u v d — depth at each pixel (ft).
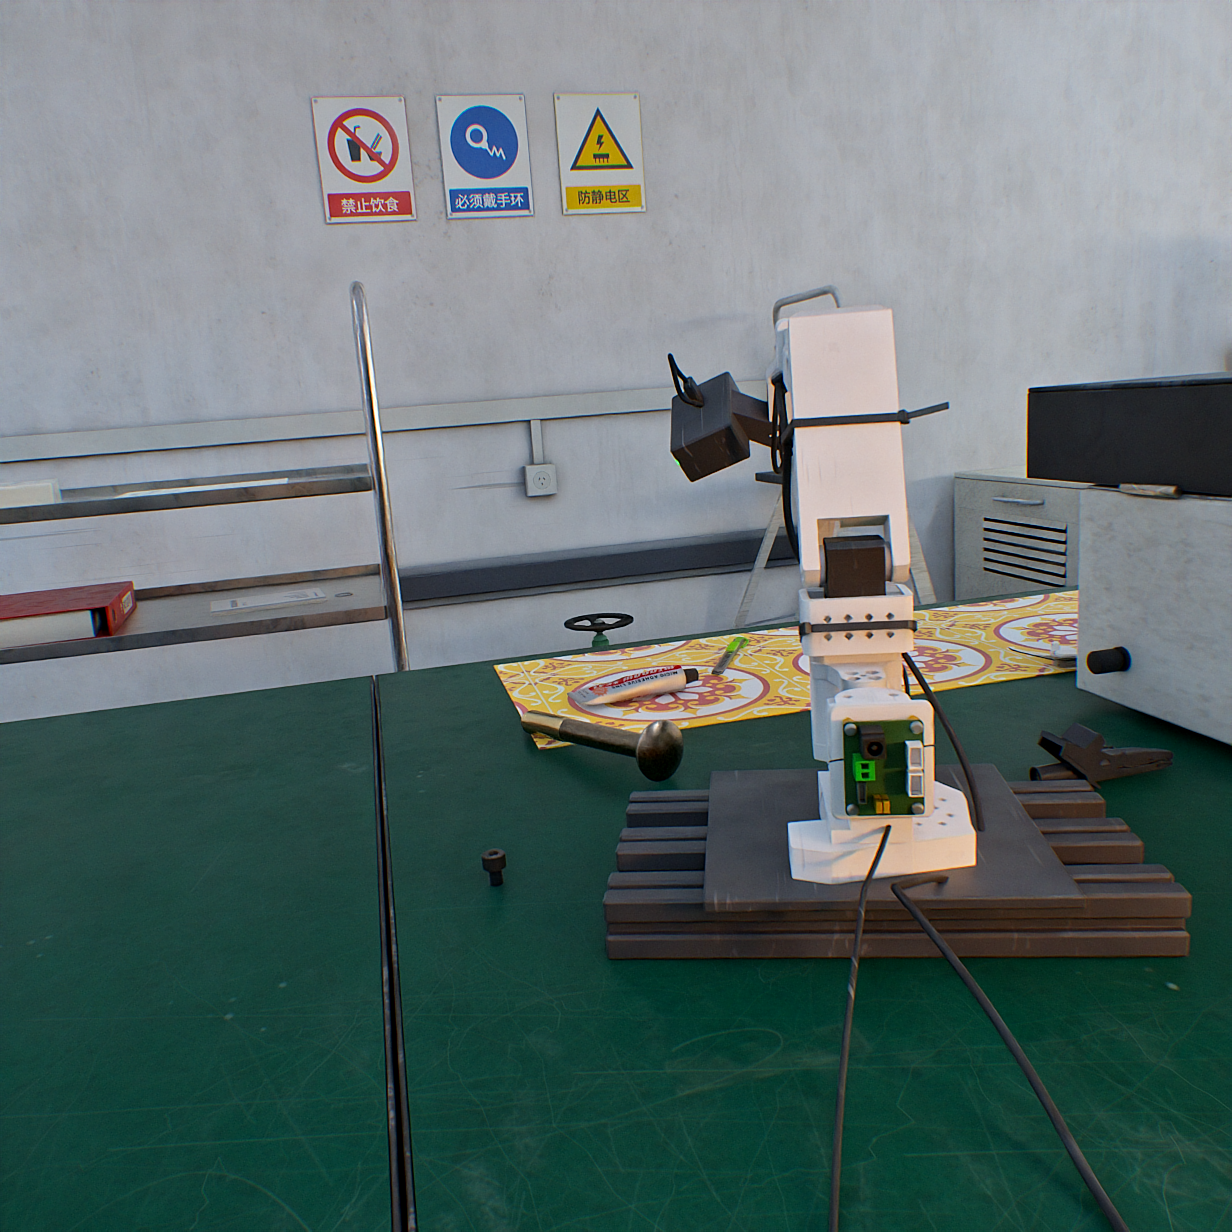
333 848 2.050
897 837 1.495
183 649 9.305
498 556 9.808
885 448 1.687
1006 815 1.678
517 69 9.055
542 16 9.023
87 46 8.284
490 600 9.869
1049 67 10.175
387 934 1.750
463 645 9.889
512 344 9.478
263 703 3.176
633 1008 1.433
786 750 2.409
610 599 10.142
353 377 9.212
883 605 1.657
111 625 5.879
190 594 7.212
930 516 10.777
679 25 9.300
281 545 9.334
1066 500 8.911
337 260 9.004
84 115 8.366
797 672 3.050
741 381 10.042
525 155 9.191
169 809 2.334
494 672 3.336
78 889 1.952
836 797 1.478
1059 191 10.441
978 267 10.390
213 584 7.270
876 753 1.393
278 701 3.186
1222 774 2.079
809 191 9.852
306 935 1.709
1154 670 2.317
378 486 5.619
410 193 9.030
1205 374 2.565
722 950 1.531
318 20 8.628
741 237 9.783
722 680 3.026
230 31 8.495
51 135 8.339
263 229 8.824
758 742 2.478
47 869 2.055
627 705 2.850
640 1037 1.366
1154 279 10.870
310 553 9.406
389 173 8.961
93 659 9.144
